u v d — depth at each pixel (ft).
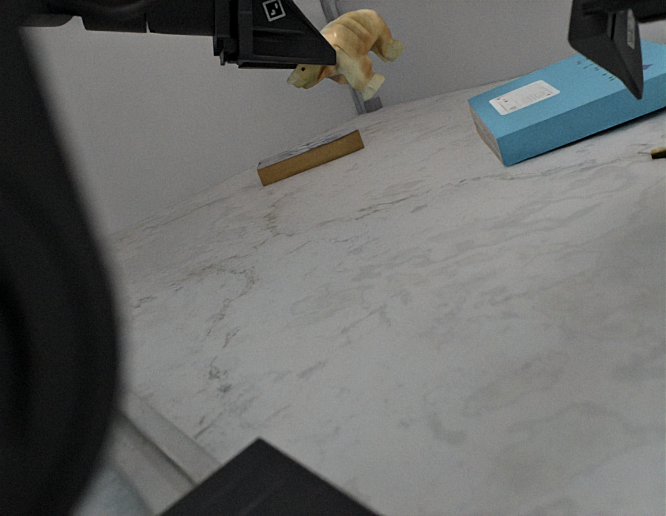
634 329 0.860
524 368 0.869
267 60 1.531
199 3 1.512
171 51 3.566
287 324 1.330
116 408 0.218
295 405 1.004
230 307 1.569
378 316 1.201
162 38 3.527
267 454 0.697
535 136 1.790
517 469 0.697
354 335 1.162
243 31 1.488
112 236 3.373
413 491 0.724
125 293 2.097
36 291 0.198
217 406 1.099
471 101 2.297
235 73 3.825
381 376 0.990
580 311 0.953
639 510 0.590
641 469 0.634
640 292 0.941
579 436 0.709
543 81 2.122
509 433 0.756
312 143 3.226
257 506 0.619
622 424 0.702
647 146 1.547
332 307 1.326
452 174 1.980
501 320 1.015
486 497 0.675
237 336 1.371
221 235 2.392
